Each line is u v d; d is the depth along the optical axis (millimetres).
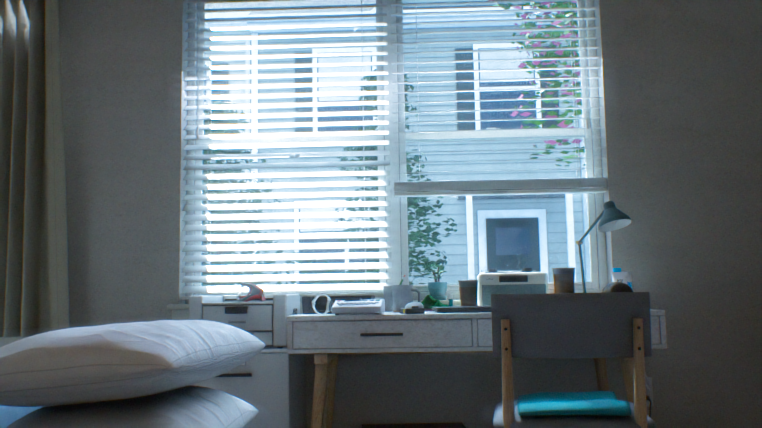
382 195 3191
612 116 3185
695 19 3216
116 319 3173
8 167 3126
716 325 3076
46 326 3112
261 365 2675
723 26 3208
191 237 3223
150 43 3298
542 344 2064
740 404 3039
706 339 3071
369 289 3148
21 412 1798
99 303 3183
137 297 3180
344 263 3199
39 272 3150
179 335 1462
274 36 3311
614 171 3160
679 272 3104
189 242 3279
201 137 3262
